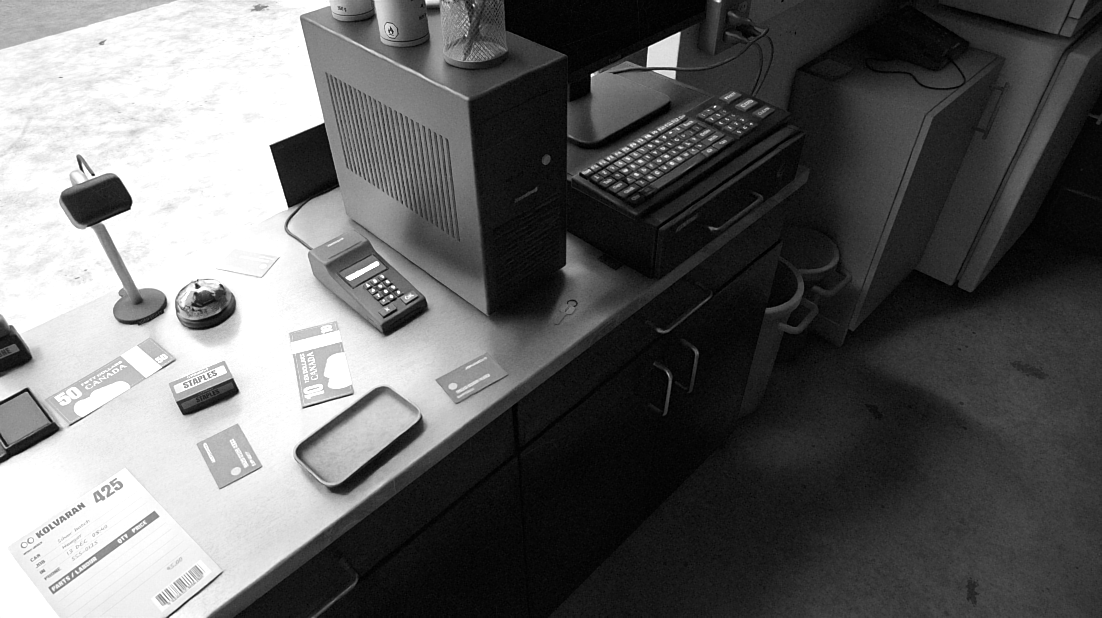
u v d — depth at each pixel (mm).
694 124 1282
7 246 2730
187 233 2781
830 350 2309
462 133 908
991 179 2212
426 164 1008
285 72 3785
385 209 1169
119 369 1042
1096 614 1689
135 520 865
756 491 1935
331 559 921
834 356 2290
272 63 3865
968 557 1795
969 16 2086
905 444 2043
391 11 941
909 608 1703
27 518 869
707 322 1452
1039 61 1974
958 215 2337
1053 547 1812
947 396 2169
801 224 2191
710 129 1271
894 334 2359
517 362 1048
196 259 1224
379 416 973
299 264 1213
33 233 2787
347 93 1067
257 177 3062
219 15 4351
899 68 1958
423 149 994
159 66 3848
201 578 810
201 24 4254
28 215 2874
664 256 1142
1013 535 1837
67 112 3487
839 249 2140
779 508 1898
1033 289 2514
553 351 1063
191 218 2851
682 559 1796
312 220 1303
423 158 1005
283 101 3553
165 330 1101
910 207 2030
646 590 1739
